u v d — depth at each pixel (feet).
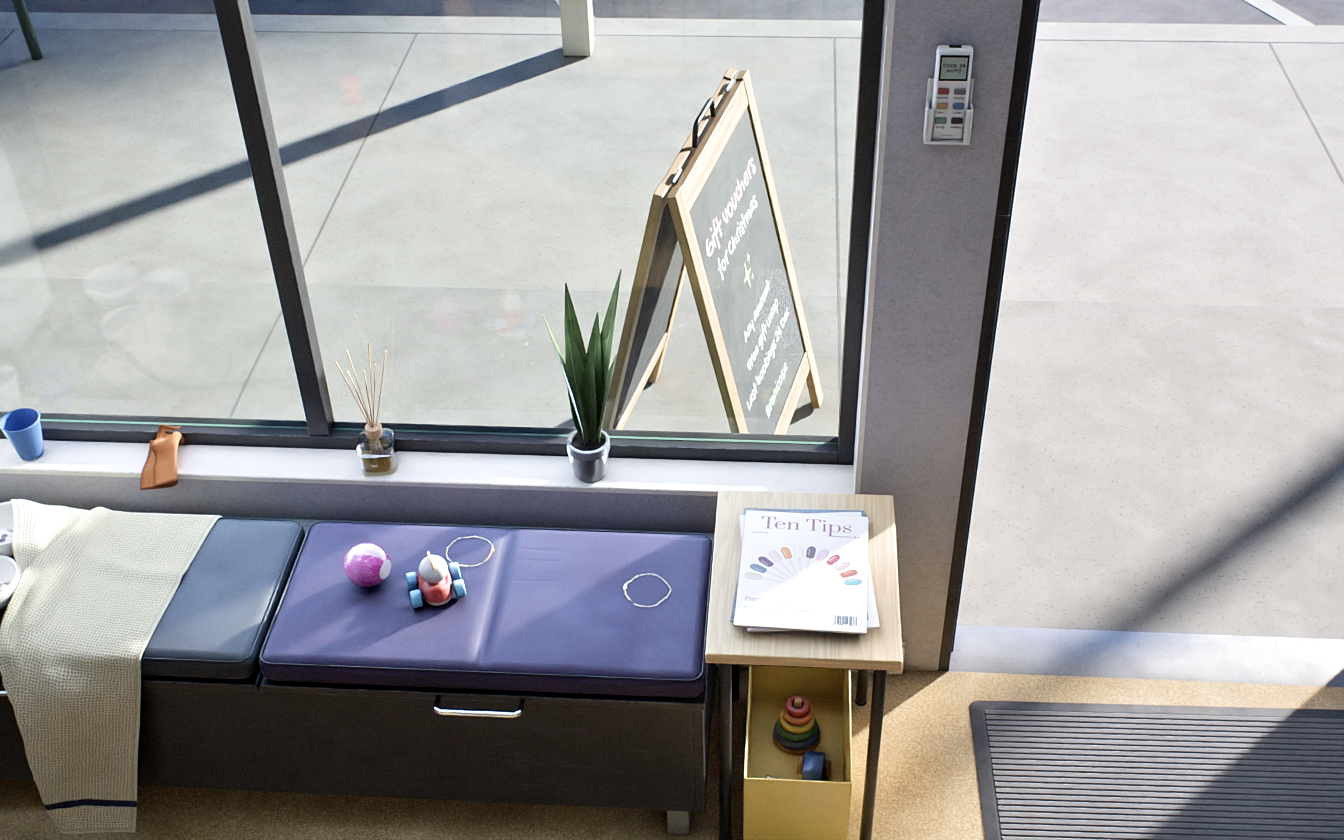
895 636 8.002
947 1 7.195
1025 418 12.145
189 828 9.213
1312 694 9.844
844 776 9.318
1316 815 9.083
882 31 7.623
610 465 9.439
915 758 9.509
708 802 9.280
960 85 7.367
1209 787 9.266
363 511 9.548
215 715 8.595
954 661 10.116
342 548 8.904
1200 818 9.084
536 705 8.338
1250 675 9.966
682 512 9.355
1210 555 10.877
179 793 9.420
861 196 8.219
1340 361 12.646
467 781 8.802
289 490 9.482
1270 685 9.911
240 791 9.422
